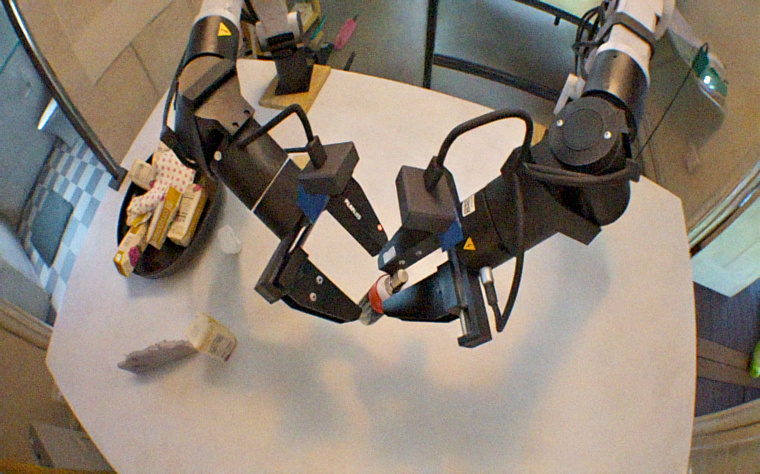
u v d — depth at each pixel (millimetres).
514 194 204
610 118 171
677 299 489
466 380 462
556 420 426
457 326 496
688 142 1152
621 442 394
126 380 445
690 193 1123
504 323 217
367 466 413
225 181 250
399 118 673
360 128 663
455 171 615
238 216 584
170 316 501
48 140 1860
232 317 504
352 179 329
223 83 227
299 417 442
